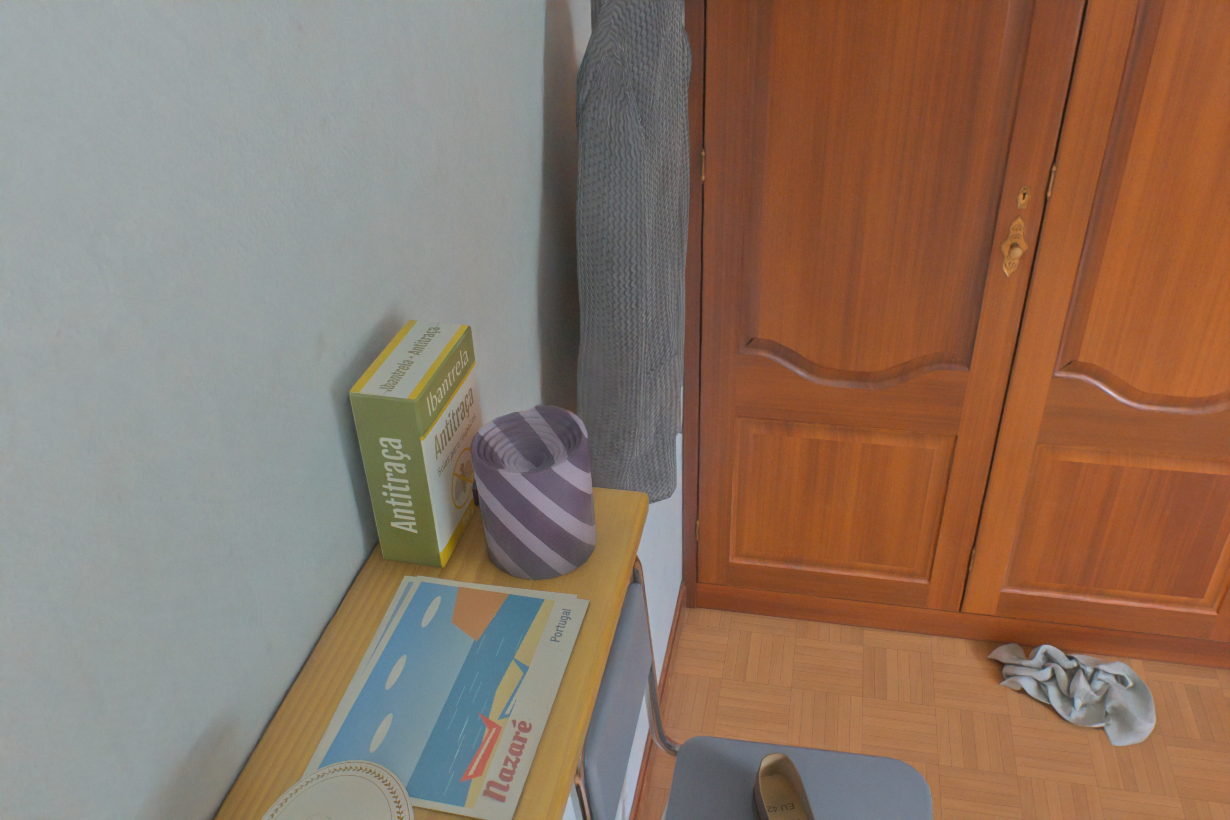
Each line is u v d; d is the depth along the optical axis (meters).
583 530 0.603
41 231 0.345
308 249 0.527
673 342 1.019
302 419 0.537
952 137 1.712
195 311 0.436
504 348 0.875
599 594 0.594
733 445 2.145
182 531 0.440
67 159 0.354
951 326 1.900
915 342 1.933
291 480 0.531
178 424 0.431
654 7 0.865
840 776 1.489
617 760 1.232
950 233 1.803
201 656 0.462
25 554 0.350
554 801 0.480
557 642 0.562
